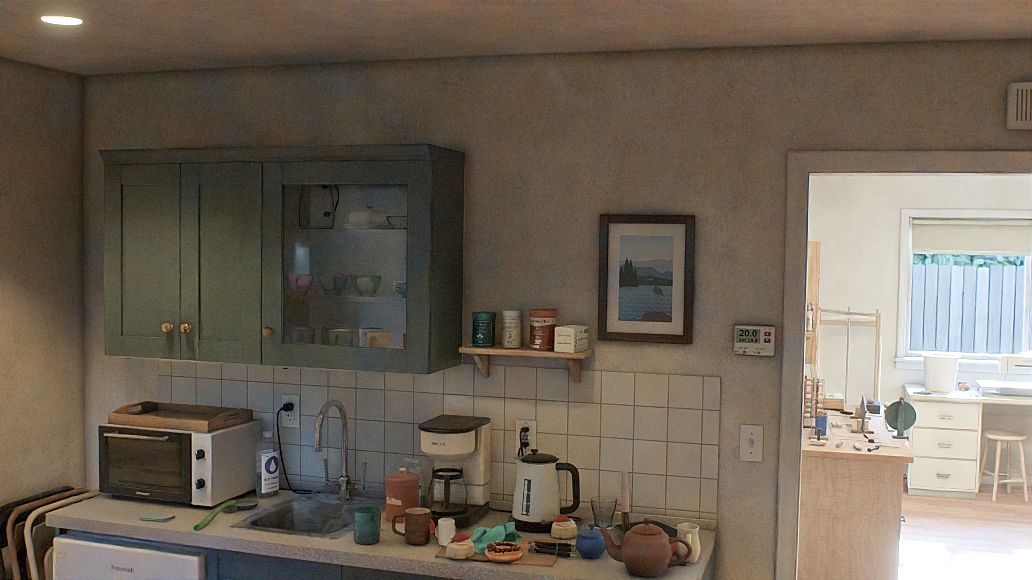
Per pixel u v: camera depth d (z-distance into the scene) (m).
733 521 3.158
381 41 3.093
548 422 3.311
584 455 3.281
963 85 2.908
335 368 3.192
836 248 7.996
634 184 3.203
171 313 3.362
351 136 3.481
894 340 7.898
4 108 3.428
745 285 3.116
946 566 5.708
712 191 3.133
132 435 3.298
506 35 2.979
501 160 3.328
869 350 7.956
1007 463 7.422
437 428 3.117
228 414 3.395
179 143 3.684
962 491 7.237
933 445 7.283
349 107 3.479
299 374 3.570
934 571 5.619
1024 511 6.917
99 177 3.794
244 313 3.280
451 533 2.948
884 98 2.974
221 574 3.067
